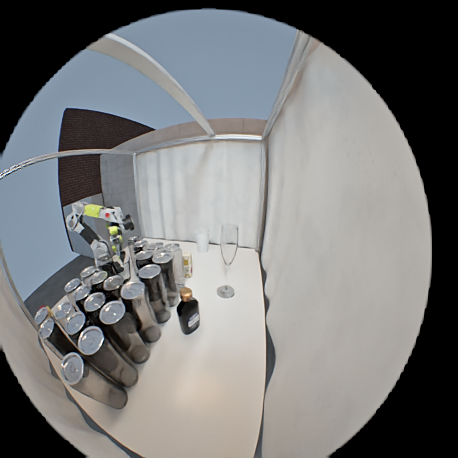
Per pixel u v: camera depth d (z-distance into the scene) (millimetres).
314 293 179
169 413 166
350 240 102
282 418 95
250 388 219
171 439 108
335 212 129
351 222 99
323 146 118
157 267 356
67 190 2225
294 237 261
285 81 114
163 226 951
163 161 755
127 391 191
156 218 944
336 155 100
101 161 1755
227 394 213
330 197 134
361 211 78
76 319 179
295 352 182
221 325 391
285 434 61
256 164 642
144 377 236
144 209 940
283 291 293
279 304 308
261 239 1695
